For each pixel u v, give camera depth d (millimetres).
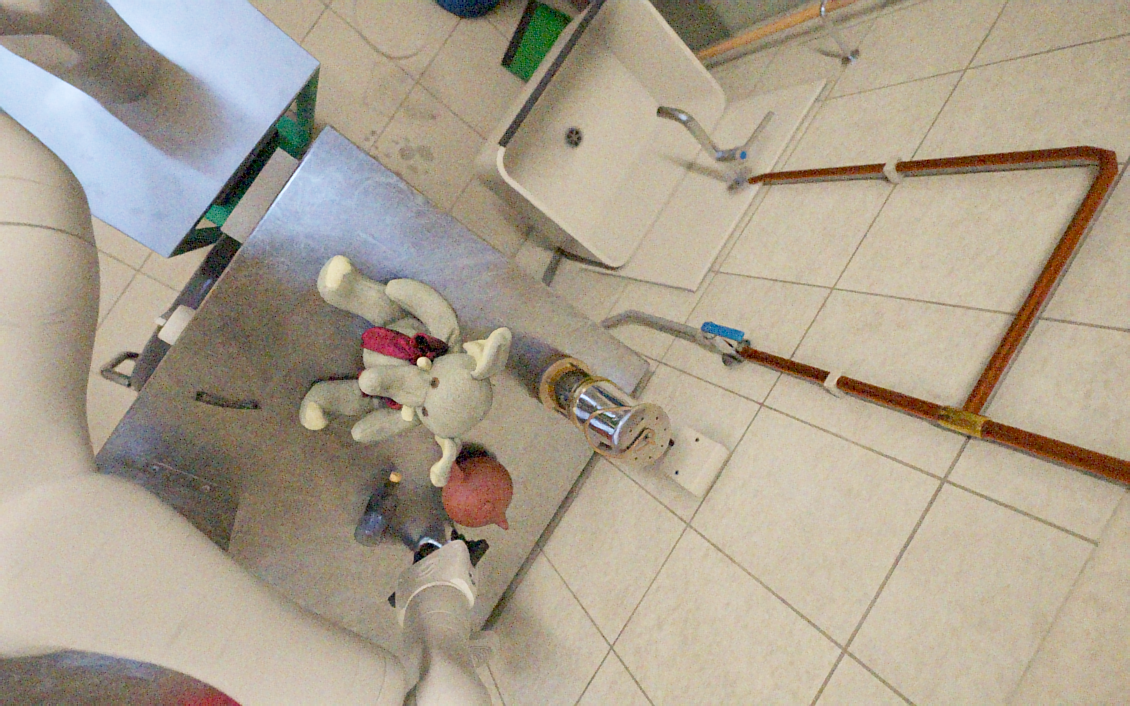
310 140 1430
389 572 796
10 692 629
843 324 741
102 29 473
